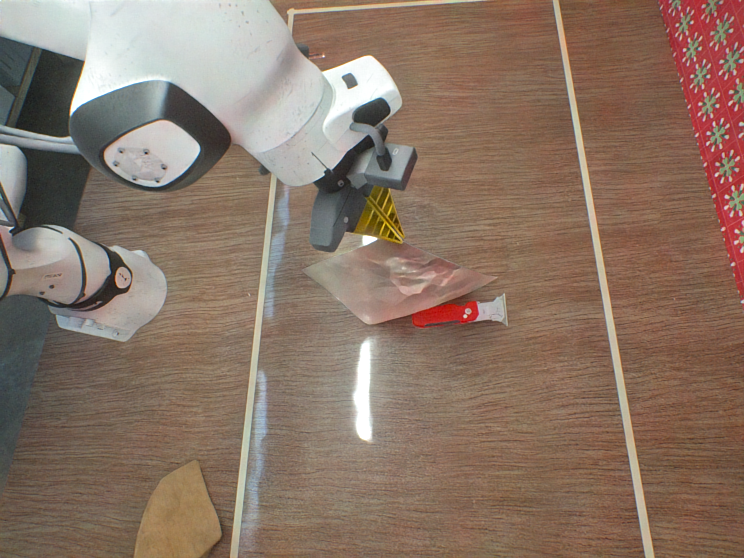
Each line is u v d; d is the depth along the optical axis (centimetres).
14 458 72.5
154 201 86.9
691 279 71.9
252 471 68.3
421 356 71.8
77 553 66.8
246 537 65.3
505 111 86.3
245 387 72.8
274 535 65.1
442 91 89.3
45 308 167.7
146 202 87.0
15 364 161.2
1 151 50.0
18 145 28.9
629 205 77.3
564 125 84.0
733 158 71.2
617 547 60.6
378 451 67.6
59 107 201.7
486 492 64.3
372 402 70.1
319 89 30.1
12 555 67.5
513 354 70.6
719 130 74.3
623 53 88.3
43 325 165.4
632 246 74.7
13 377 159.5
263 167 36.1
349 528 64.4
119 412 73.4
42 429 73.7
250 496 67.2
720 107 74.0
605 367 68.6
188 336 76.8
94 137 26.8
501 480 64.7
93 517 68.3
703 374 66.9
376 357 72.5
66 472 70.9
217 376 73.9
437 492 64.9
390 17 97.4
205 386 73.5
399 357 72.1
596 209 77.6
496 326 72.3
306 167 32.6
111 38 23.8
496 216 78.9
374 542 63.5
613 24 91.0
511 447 66.0
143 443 71.3
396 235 48.3
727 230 72.8
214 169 88.2
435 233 78.9
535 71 88.8
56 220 180.8
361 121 32.0
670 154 79.8
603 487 63.2
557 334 71.0
